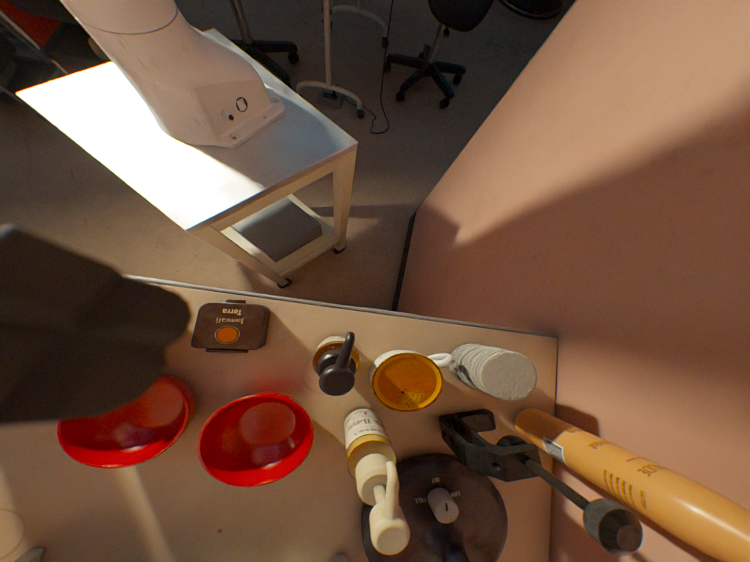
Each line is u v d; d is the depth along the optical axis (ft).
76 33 2.309
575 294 0.829
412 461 0.672
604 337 0.708
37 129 3.339
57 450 0.594
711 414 0.485
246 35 3.468
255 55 3.687
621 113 0.829
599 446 0.552
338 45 4.370
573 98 1.063
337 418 0.697
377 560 0.583
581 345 0.767
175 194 1.140
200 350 0.682
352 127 4.064
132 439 0.589
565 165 1.014
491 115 1.850
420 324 0.787
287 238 2.454
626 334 0.657
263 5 4.312
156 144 1.175
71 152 3.341
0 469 0.573
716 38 0.626
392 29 4.631
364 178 3.902
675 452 0.519
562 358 0.818
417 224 3.311
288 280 3.217
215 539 0.603
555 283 0.918
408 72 4.474
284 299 0.741
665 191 0.651
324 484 0.659
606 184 0.818
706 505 0.389
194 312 0.699
